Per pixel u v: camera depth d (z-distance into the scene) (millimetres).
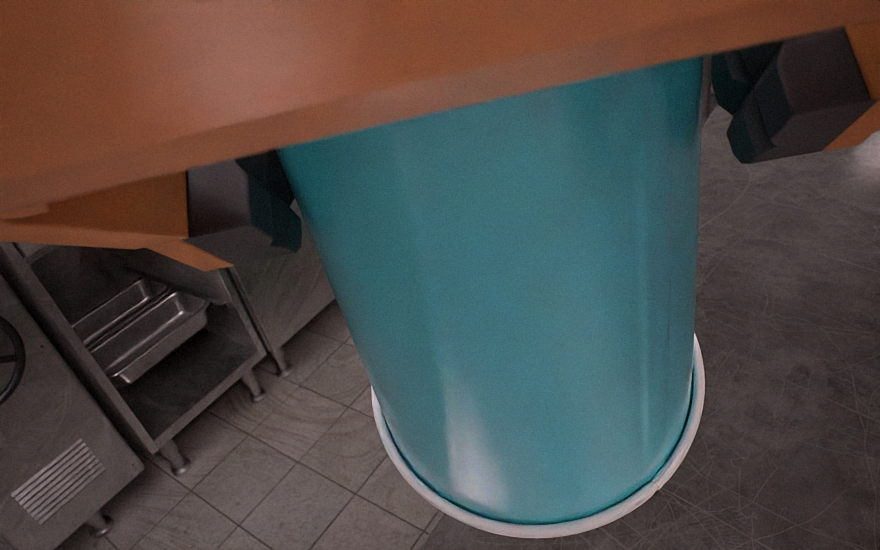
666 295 88
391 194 65
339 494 1336
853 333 253
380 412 159
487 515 136
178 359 1602
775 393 237
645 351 94
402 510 1266
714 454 221
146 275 1710
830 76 61
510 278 73
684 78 65
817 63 62
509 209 65
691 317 108
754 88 71
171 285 1616
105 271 1920
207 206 71
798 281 288
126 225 65
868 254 292
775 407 231
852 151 377
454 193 63
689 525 200
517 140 58
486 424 101
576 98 56
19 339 1062
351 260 81
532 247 69
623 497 132
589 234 70
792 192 353
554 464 111
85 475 1270
